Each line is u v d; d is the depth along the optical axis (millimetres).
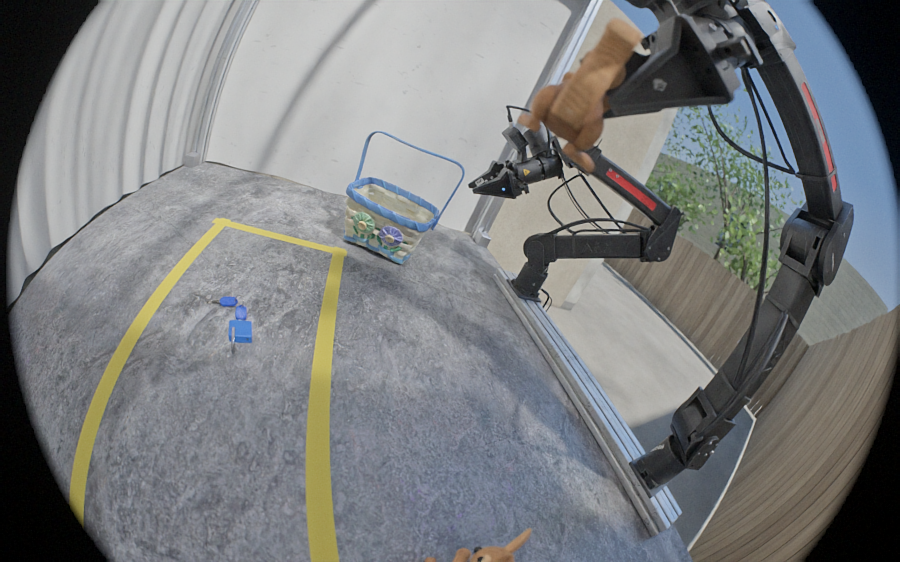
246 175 651
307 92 638
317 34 546
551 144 557
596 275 5709
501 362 460
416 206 652
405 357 381
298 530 139
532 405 396
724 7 72
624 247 528
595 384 455
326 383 287
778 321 153
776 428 1233
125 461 76
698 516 968
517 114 821
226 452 161
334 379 297
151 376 158
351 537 155
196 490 113
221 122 582
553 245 592
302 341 320
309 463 199
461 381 386
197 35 296
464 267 734
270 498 151
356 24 558
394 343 395
